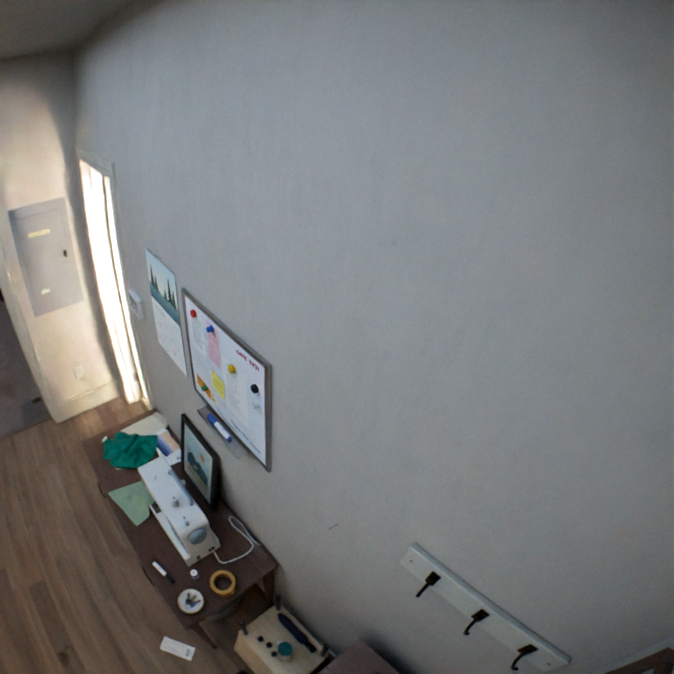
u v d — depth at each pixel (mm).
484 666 686
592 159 293
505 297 417
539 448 442
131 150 1126
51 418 2672
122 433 1847
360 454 733
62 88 1620
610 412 359
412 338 541
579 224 327
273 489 1146
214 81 665
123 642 1489
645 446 334
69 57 1540
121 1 809
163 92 838
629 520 365
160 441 1870
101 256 2239
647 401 323
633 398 334
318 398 770
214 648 1583
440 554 661
